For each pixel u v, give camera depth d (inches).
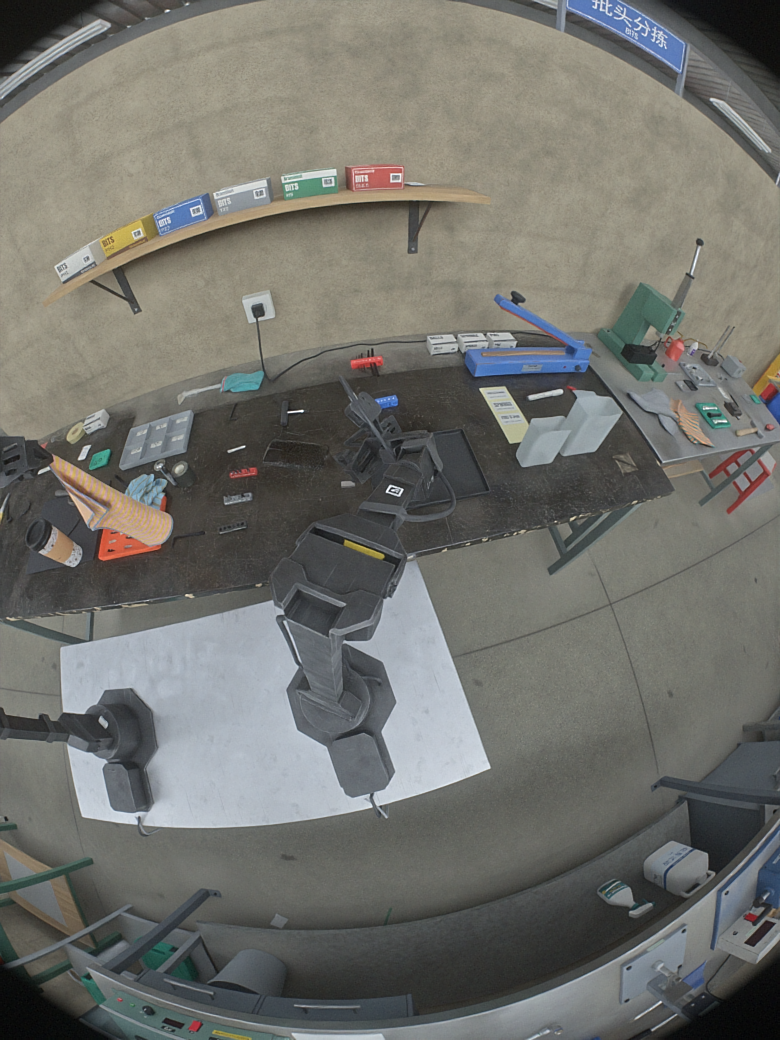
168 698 22.30
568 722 44.46
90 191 13.74
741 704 39.62
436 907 29.37
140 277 24.73
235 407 35.14
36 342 24.09
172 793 18.19
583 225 27.89
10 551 26.17
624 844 27.05
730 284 32.06
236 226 24.00
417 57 10.52
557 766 40.93
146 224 17.42
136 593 24.52
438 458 19.86
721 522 61.66
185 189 18.52
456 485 29.29
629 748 40.59
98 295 24.01
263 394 36.01
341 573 10.95
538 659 50.14
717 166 13.37
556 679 48.24
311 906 29.34
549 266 33.78
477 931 22.47
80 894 19.54
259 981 12.60
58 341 25.82
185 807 17.72
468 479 29.59
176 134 13.01
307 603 10.62
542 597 55.38
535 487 29.29
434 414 33.76
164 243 17.83
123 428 34.84
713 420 34.87
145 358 33.80
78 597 24.01
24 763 33.41
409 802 39.71
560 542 53.28
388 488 15.81
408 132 18.29
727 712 39.66
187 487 29.86
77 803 32.54
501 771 41.48
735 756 32.01
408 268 32.93
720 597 52.30
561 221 27.70
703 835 23.75
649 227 26.40
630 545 59.67
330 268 31.23
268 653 24.64
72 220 15.21
